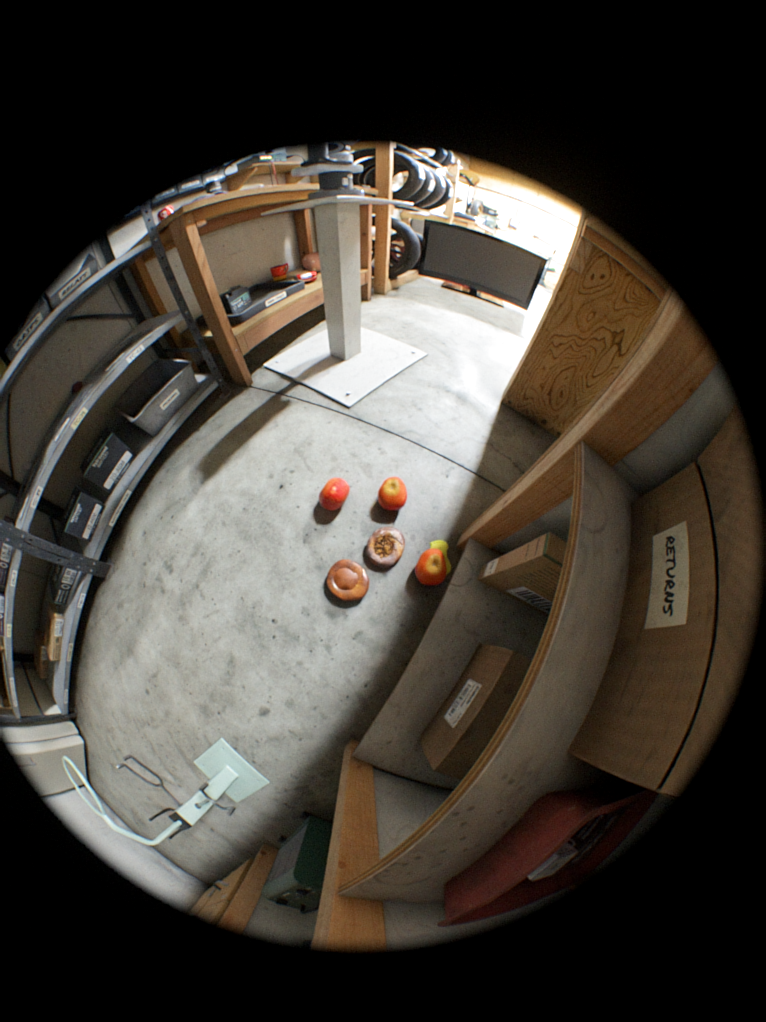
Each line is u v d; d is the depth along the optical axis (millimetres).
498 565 471
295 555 685
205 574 672
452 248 898
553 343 472
